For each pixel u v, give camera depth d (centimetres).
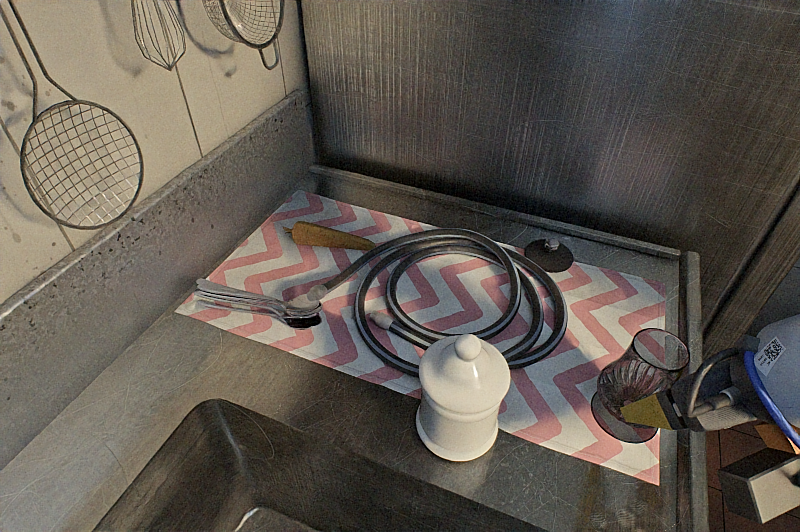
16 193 44.4
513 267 66.8
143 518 50.8
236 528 70.8
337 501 60.7
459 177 81.5
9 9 40.1
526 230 76.5
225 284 67.2
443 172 82.1
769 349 32.6
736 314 78.0
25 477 47.9
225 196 68.7
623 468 49.0
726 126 61.9
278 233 75.3
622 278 68.8
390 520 57.9
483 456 49.9
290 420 52.6
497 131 74.0
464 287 67.2
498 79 69.1
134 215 55.3
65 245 50.1
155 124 56.5
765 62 56.4
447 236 72.9
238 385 55.7
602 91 64.9
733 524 122.0
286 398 54.5
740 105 60.0
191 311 63.6
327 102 82.3
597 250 73.2
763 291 74.0
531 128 71.7
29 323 47.0
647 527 45.1
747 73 57.7
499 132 74.0
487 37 66.2
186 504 57.5
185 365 57.6
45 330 48.8
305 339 60.5
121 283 55.9
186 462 55.2
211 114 64.3
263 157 74.5
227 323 62.2
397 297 65.7
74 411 53.1
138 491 49.0
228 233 71.5
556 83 66.5
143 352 58.9
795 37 54.0
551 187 76.3
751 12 54.1
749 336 34.1
